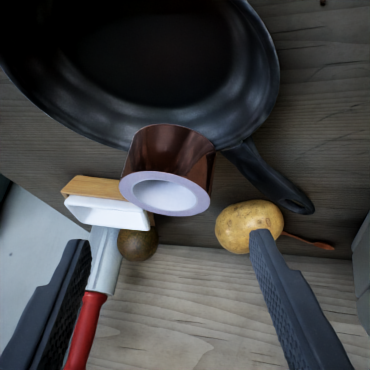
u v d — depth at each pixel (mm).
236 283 713
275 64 223
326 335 145
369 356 612
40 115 385
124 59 285
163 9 240
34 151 465
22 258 873
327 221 533
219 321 688
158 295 739
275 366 634
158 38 261
